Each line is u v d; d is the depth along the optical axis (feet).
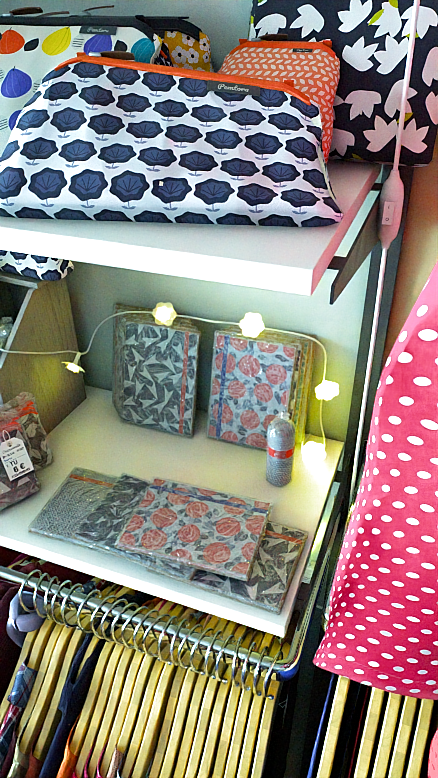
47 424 2.729
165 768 2.342
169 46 1.902
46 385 2.657
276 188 1.421
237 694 2.405
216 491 2.441
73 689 2.480
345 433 2.720
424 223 2.104
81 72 1.660
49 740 2.517
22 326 2.425
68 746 2.397
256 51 1.807
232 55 1.831
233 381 2.581
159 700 2.425
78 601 2.467
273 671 2.224
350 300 2.360
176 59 1.910
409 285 2.243
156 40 1.737
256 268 1.280
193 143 1.495
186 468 2.555
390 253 2.157
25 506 2.389
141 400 2.737
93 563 2.157
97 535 2.199
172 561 2.088
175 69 1.644
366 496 0.859
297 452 2.627
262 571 2.091
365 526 0.892
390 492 0.835
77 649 2.612
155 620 2.367
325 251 1.322
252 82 1.597
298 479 2.490
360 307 2.361
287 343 2.464
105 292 2.772
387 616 1.001
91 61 1.677
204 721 2.378
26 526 2.304
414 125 1.736
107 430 2.771
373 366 2.430
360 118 1.775
